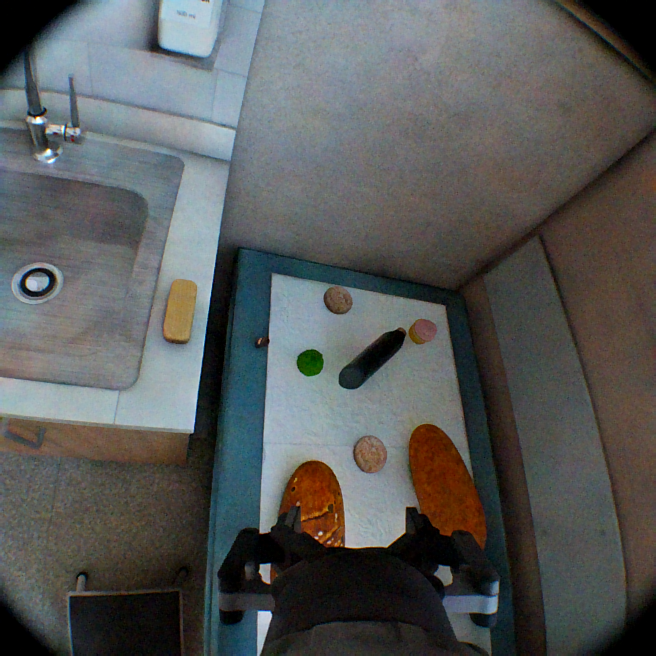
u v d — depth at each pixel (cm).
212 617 55.2
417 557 19.6
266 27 47.9
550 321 80.1
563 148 66.6
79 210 60.9
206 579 59.7
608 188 70.0
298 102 59.1
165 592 89.9
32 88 43.5
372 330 89.1
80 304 62.4
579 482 67.9
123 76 52.0
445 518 69.8
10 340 55.7
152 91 54.9
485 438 88.3
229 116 60.2
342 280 92.0
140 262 53.6
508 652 68.5
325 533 61.3
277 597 15.7
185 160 64.5
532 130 63.4
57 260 63.7
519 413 85.0
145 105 57.0
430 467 73.8
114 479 115.1
